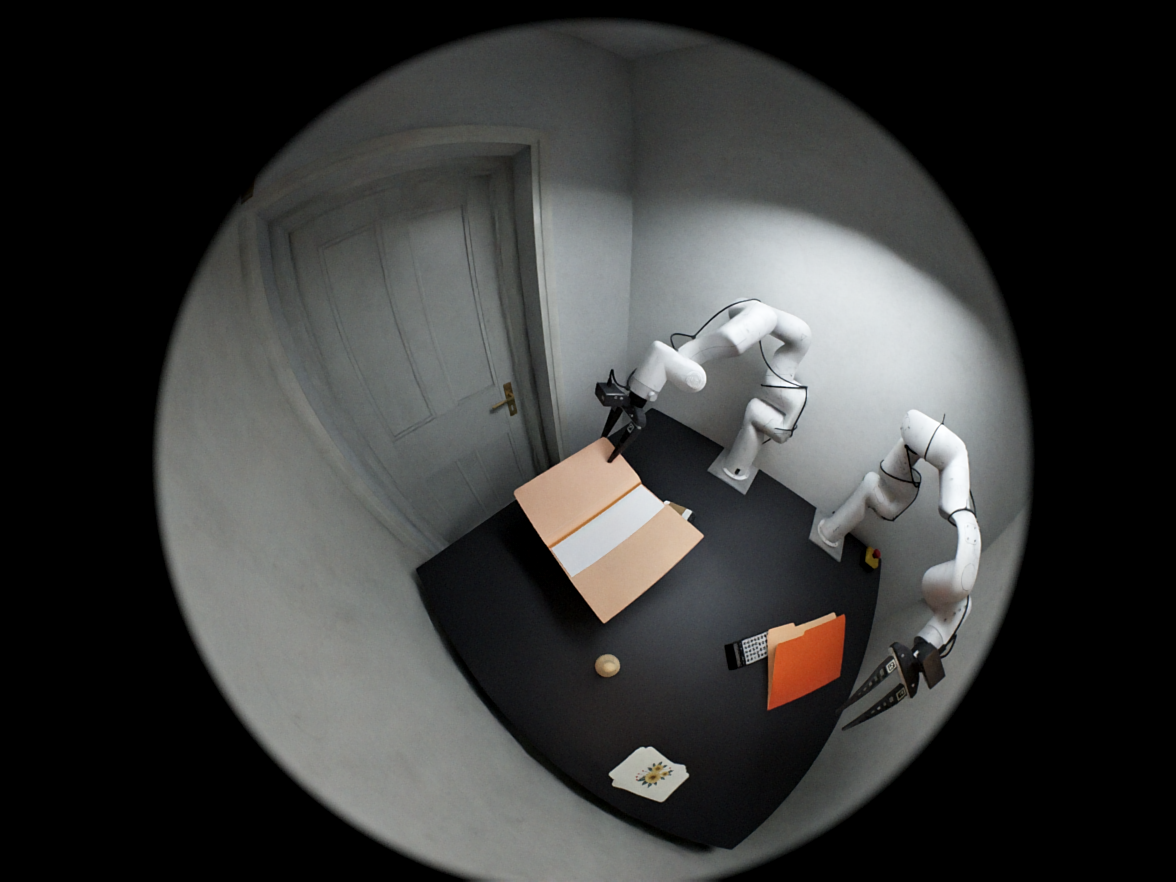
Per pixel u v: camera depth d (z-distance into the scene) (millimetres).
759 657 422
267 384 211
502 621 545
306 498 294
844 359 488
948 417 210
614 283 892
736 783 171
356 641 221
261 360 182
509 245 650
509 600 589
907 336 267
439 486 1126
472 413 1059
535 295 754
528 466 1521
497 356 998
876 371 410
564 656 489
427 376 816
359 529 489
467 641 494
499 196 524
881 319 321
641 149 462
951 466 128
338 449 478
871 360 410
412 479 976
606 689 429
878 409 449
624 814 185
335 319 440
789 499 791
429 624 540
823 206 252
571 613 571
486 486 1350
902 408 369
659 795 192
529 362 1004
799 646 390
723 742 283
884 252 192
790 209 338
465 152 291
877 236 179
